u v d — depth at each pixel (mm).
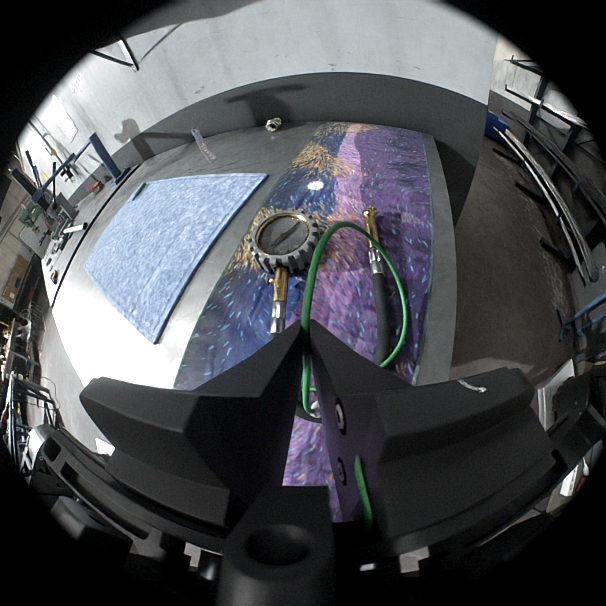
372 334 194
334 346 68
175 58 209
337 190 281
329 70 280
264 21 142
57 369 1393
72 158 380
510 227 1165
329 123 400
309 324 90
